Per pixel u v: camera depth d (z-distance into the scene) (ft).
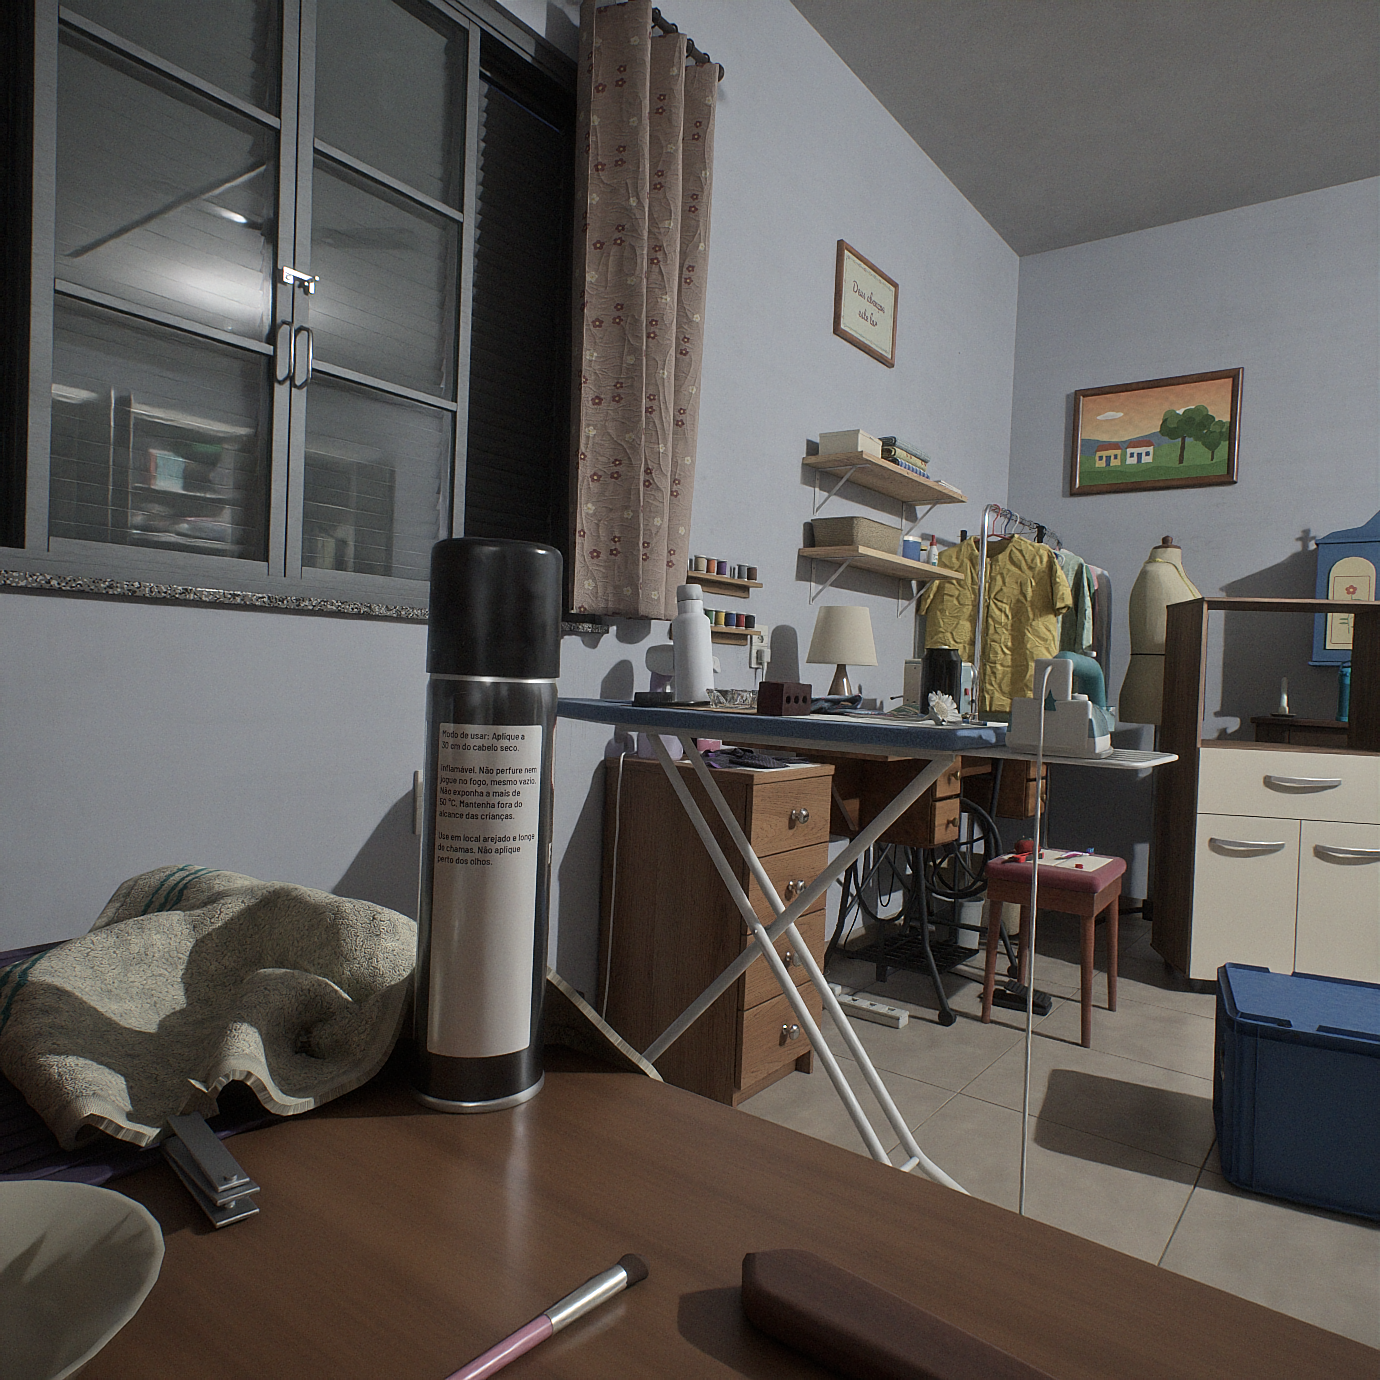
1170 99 10.213
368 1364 0.772
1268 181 11.776
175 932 1.479
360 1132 1.140
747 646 8.825
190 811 4.866
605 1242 0.943
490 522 6.870
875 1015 8.571
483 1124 1.170
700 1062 6.740
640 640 7.607
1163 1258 5.264
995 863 8.651
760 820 6.603
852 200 10.041
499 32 6.341
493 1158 1.092
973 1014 8.907
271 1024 1.227
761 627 8.939
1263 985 6.707
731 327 8.417
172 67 4.764
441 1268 0.894
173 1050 1.254
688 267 7.234
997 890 8.650
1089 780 13.392
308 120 5.331
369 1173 1.051
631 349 6.631
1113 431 13.223
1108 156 11.330
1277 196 12.122
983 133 10.944
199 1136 1.034
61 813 4.409
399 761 5.847
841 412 10.049
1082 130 10.822
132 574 4.666
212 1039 1.155
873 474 9.828
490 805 1.194
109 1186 1.011
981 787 10.333
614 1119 1.195
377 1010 1.263
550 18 6.589
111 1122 1.027
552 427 7.281
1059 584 10.713
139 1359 0.771
